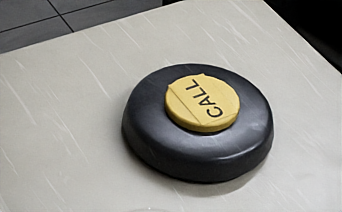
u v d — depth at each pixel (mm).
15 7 1635
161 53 427
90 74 411
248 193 367
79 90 403
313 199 368
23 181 360
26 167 366
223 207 360
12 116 387
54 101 396
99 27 437
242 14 455
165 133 368
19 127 382
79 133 383
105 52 423
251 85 396
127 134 377
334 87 420
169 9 452
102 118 391
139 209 355
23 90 399
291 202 366
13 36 1575
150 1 1686
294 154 386
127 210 355
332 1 1419
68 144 378
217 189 367
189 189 366
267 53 434
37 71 409
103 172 368
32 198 354
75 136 381
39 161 369
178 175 365
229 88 385
